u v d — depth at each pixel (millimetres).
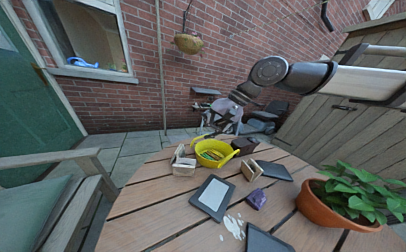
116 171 959
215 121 328
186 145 487
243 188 314
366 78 178
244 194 296
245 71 1852
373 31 965
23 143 750
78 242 541
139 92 1382
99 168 539
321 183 244
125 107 1419
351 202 168
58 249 305
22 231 291
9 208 319
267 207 271
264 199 274
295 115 1563
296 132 1573
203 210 235
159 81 1401
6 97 683
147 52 1184
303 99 1461
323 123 1311
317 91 202
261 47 1708
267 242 198
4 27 711
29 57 841
